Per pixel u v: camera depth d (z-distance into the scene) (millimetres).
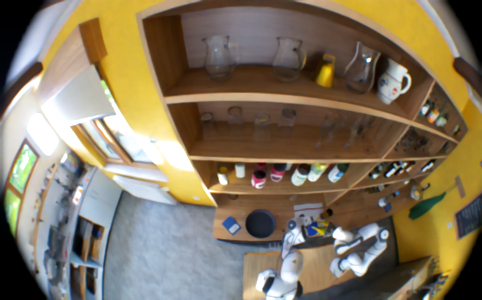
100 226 1438
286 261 556
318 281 835
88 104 550
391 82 329
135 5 262
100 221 1316
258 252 1617
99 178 1479
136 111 708
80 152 1194
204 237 1742
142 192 1637
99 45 318
